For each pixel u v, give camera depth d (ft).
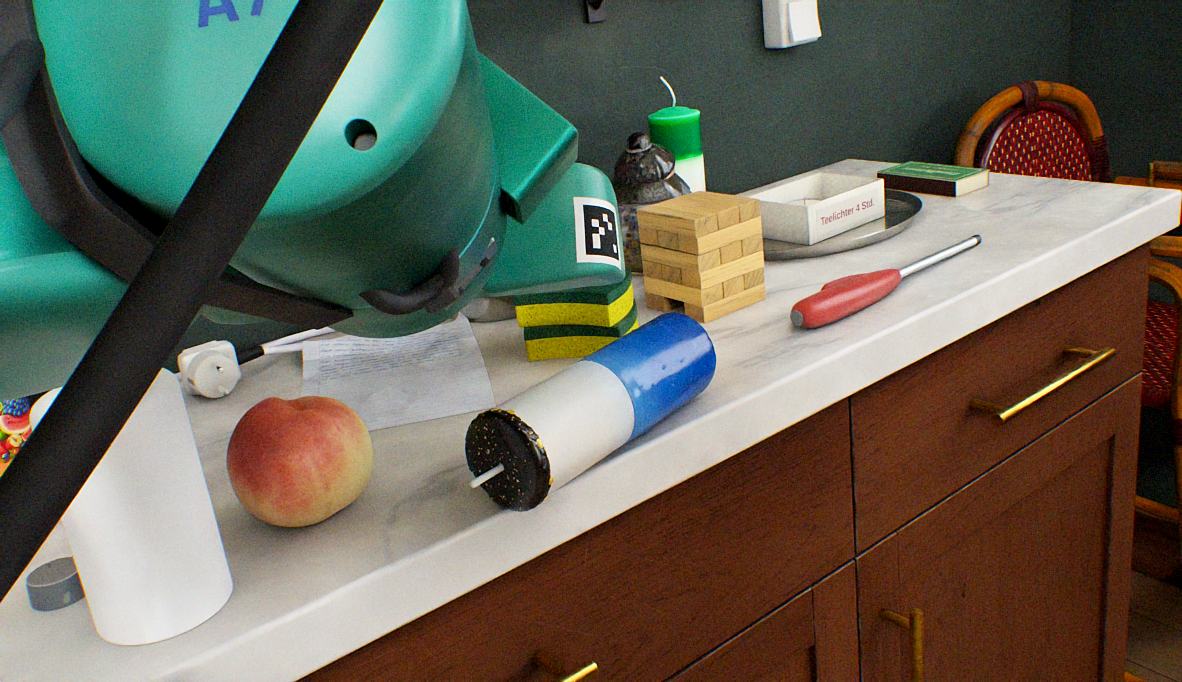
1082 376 3.534
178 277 0.341
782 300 2.993
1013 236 3.309
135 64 0.740
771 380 2.470
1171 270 3.924
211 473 2.346
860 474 2.845
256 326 3.141
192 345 3.033
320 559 1.939
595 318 2.700
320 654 1.830
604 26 3.723
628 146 3.297
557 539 2.121
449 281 1.086
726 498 2.520
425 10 0.761
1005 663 3.638
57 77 0.746
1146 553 6.135
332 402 2.055
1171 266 3.936
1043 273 3.115
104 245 0.789
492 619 2.141
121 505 1.662
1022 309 3.207
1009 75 5.357
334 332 3.194
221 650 1.715
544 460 1.931
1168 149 5.409
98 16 0.746
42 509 0.340
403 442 2.382
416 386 2.686
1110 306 3.563
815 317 2.699
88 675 1.682
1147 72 5.379
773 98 4.323
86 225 0.768
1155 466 5.975
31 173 0.744
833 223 3.472
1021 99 4.813
